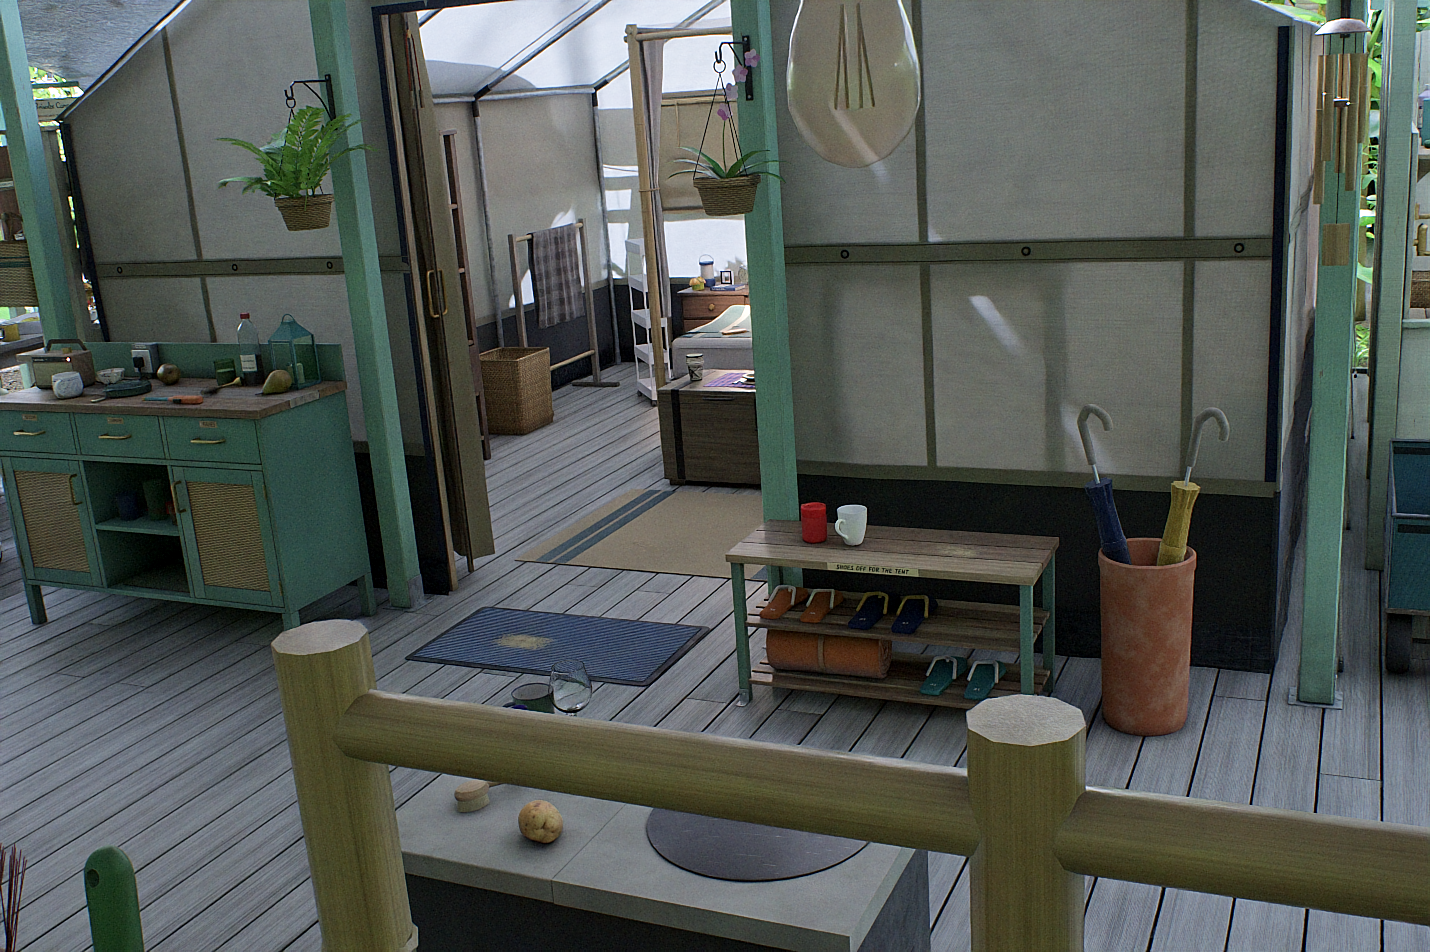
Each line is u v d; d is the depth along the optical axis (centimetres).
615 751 55.8
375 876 63.6
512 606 509.2
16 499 511.1
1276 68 365.9
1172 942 287.3
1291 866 45.4
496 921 245.8
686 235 909.8
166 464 474.5
